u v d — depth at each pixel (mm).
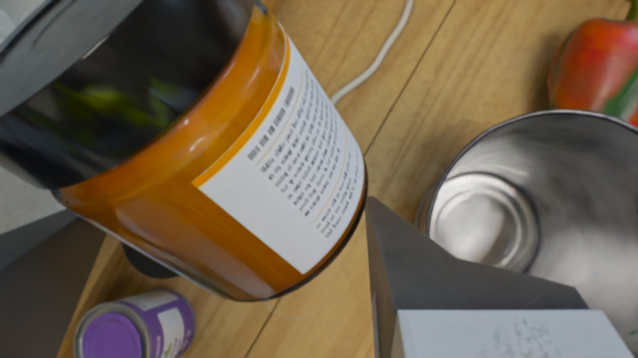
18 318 92
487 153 251
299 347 368
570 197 261
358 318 362
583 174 224
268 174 95
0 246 98
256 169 92
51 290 104
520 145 228
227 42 81
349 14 389
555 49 354
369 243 123
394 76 376
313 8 396
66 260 110
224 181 89
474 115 360
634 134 156
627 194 194
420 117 368
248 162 90
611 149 179
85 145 73
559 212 289
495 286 84
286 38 102
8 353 89
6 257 93
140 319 317
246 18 86
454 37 370
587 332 72
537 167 267
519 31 360
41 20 103
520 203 344
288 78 96
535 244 338
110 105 70
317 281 371
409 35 377
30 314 96
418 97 370
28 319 96
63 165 76
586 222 249
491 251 344
